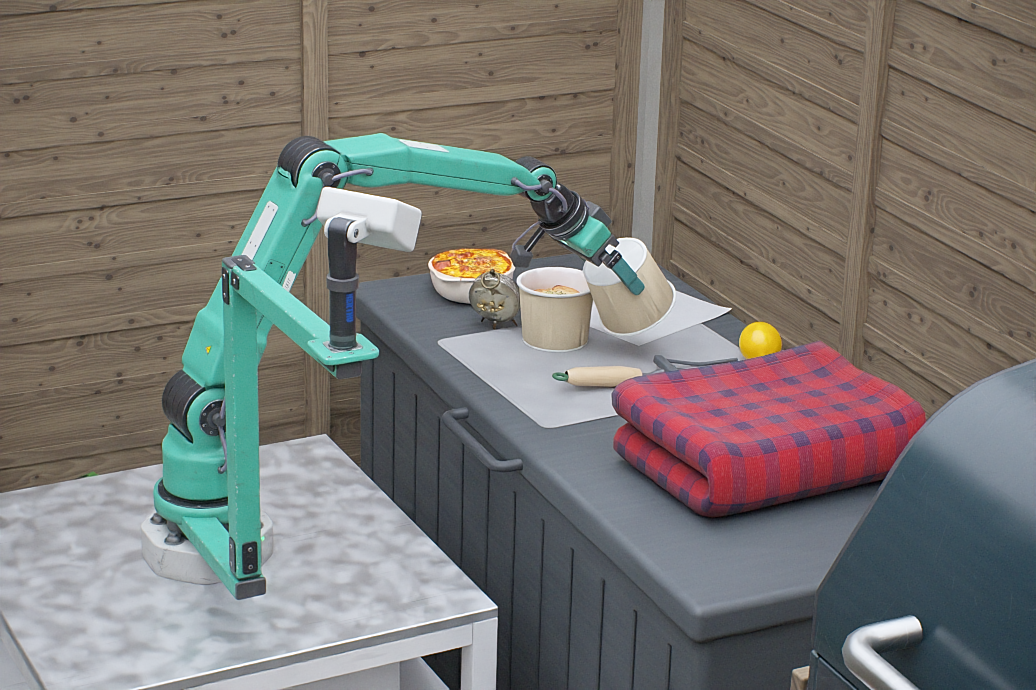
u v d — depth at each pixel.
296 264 2.858
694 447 2.751
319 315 3.670
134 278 3.523
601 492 2.844
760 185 3.539
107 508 3.105
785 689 2.682
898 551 1.749
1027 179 2.909
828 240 3.368
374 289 3.489
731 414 2.845
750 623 2.603
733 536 2.740
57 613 2.830
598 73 3.749
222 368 2.848
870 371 3.322
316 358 2.395
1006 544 1.665
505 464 2.957
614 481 2.875
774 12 3.419
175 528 2.933
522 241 3.804
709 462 2.726
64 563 2.953
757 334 3.215
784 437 2.787
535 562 3.012
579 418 3.050
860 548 1.782
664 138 3.773
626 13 3.712
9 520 3.064
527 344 3.287
